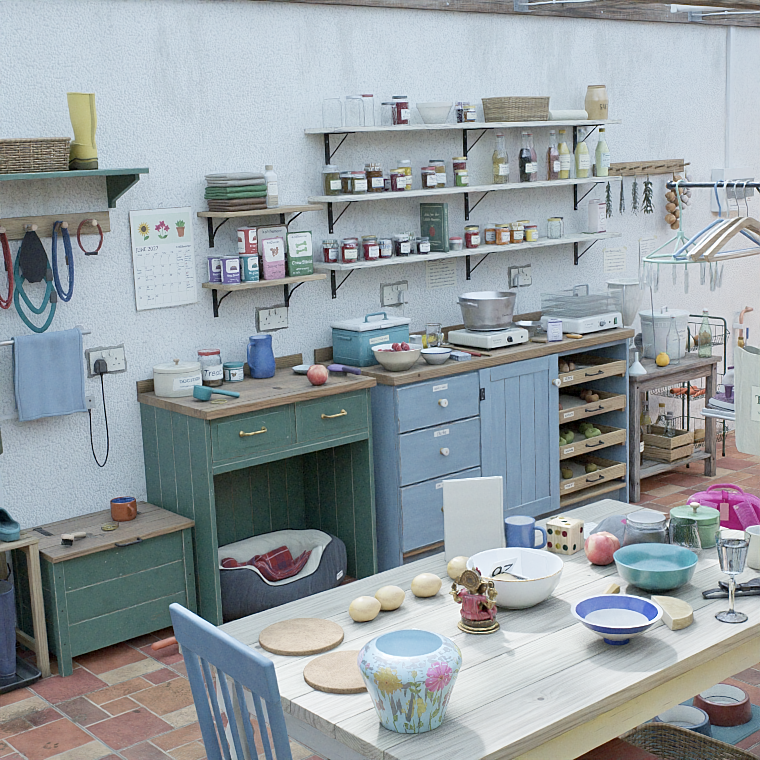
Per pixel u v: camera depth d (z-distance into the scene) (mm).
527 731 2250
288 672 2545
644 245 6835
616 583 2976
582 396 6143
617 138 6582
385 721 2273
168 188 4854
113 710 4103
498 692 2414
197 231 4964
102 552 4427
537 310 6336
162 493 4847
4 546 4224
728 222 3563
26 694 4252
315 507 5412
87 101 4315
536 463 5652
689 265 7134
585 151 6151
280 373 5176
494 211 6046
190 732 3925
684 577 2860
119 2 4623
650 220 6849
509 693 2409
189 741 3865
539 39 6105
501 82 5971
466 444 5330
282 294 5275
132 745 3858
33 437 4610
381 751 2206
